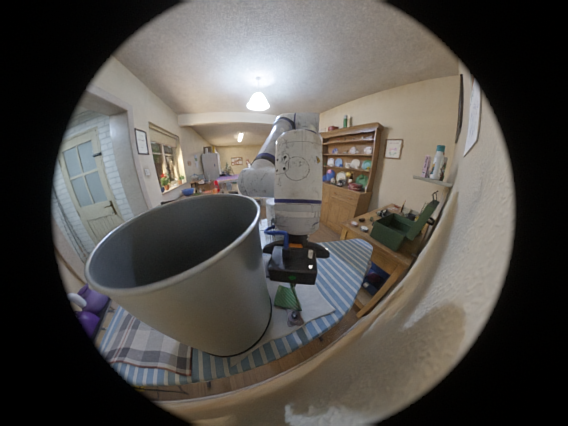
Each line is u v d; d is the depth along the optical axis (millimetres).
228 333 114
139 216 146
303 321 242
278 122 561
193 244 271
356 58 662
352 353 144
